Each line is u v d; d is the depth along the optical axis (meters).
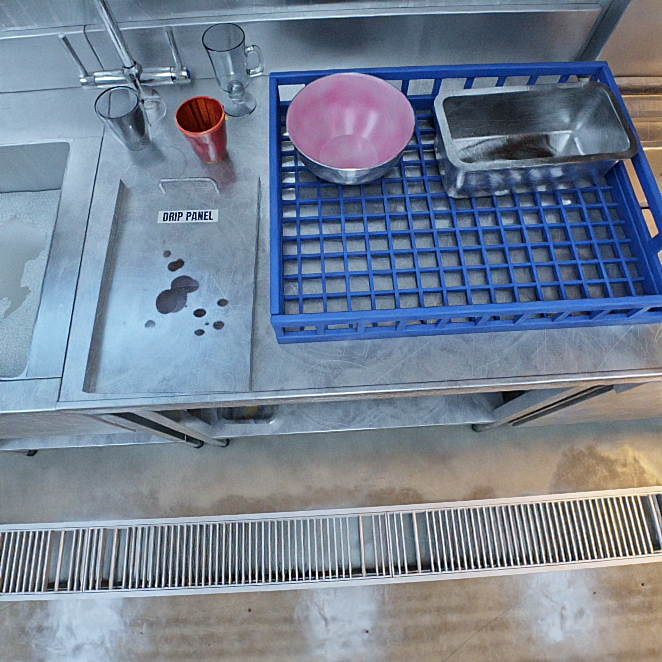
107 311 0.730
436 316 0.632
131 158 0.847
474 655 1.305
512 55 0.906
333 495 1.471
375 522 1.550
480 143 0.832
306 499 1.467
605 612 1.340
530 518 1.440
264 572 1.402
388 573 1.409
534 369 0.693
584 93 0.766
